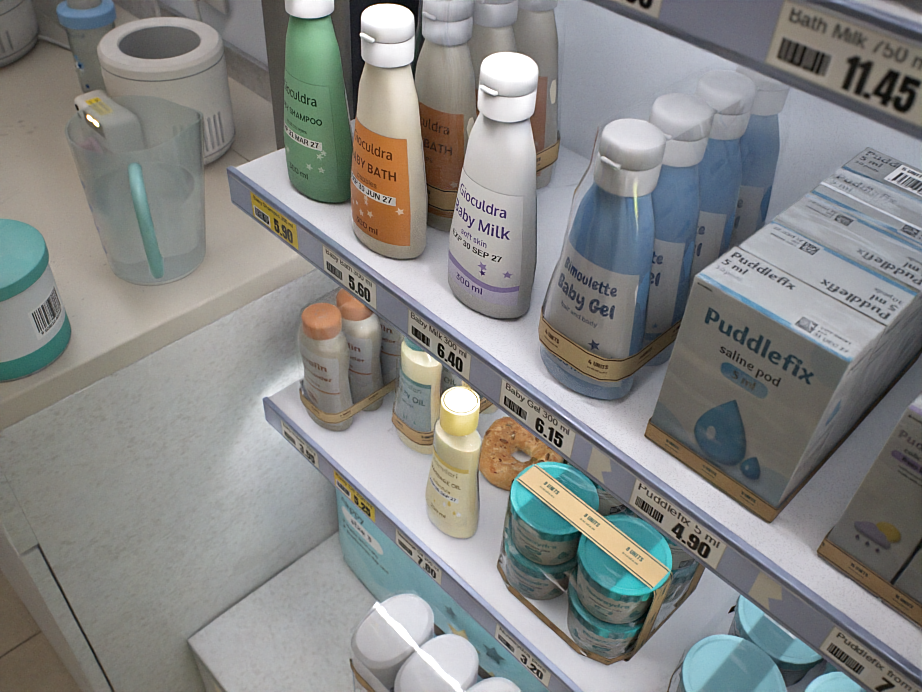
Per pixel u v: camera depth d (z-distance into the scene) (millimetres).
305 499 1131
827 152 596
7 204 915
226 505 1014
